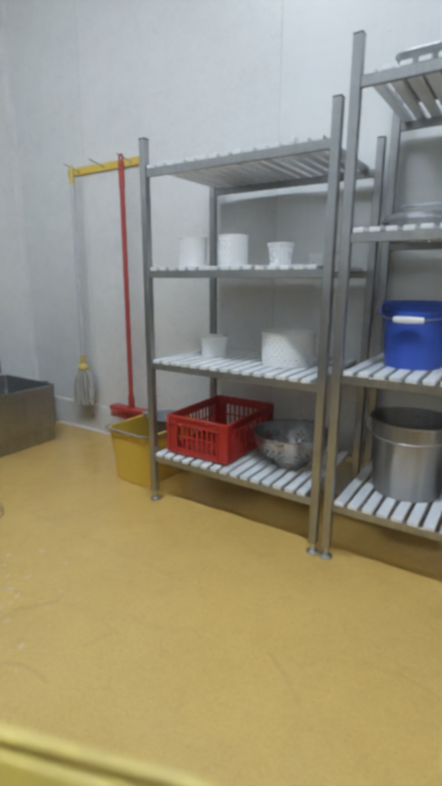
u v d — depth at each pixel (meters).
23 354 3.090
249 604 1.362
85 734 0.972
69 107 2.533
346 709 1.030
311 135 1.846
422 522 1.825
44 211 2.812
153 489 1.993
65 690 1.076
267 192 1.996
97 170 2.494
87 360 2.864
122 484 2.154
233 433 1.827
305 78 1.815
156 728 0.985
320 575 1.496
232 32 1.942
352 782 0.881
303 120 1.851
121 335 2.657
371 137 1.726
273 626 1.276
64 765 0.330
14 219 2.910
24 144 2.793
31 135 2.744
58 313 2.929
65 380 3.023
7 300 2.944
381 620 1.300
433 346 1.415
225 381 2.316
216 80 2.024
